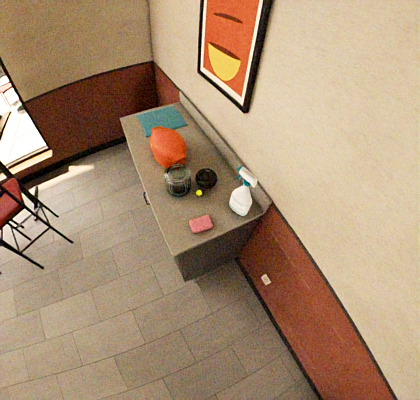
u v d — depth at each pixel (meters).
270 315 1.488
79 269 1.608
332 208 0.622
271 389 1.198
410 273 0.394
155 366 1.259
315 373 1.073
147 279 1.642
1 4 0.699
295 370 1.283
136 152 1.183
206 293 1.622
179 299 1.577
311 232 0.763
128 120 1.358
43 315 1.322
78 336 1.293
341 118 0.469
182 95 1.417
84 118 1.954
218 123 1.139
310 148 0.620
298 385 1.209
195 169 1.138
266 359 1.340
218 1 0.632
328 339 0.844
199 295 1.609
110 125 2.217
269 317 1.525
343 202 0.570
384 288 0.488
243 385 1.219
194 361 1.311
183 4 0.880
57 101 1.621
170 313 1.507
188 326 1.462
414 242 0.372
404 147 0.338
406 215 0.381
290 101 0.611
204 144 1.256
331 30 0.363
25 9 0.832
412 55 0.236
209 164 1.166
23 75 1.217
